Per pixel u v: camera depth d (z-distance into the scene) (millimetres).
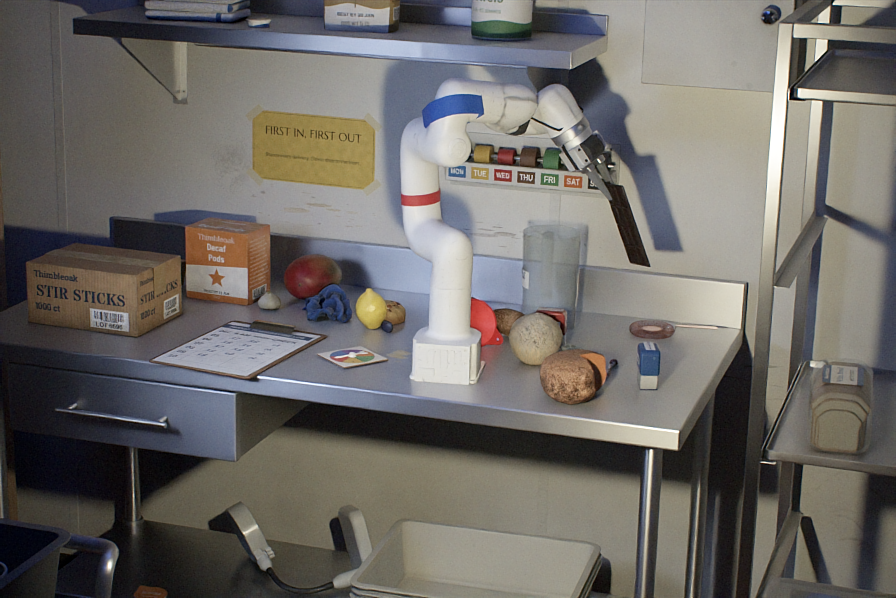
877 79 3161
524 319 3397
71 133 4112
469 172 3761
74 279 3541
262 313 3717
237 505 3998
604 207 3752
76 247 3699
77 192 4148
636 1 3617
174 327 3600
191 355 3399
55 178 4157
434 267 3286
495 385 3289
